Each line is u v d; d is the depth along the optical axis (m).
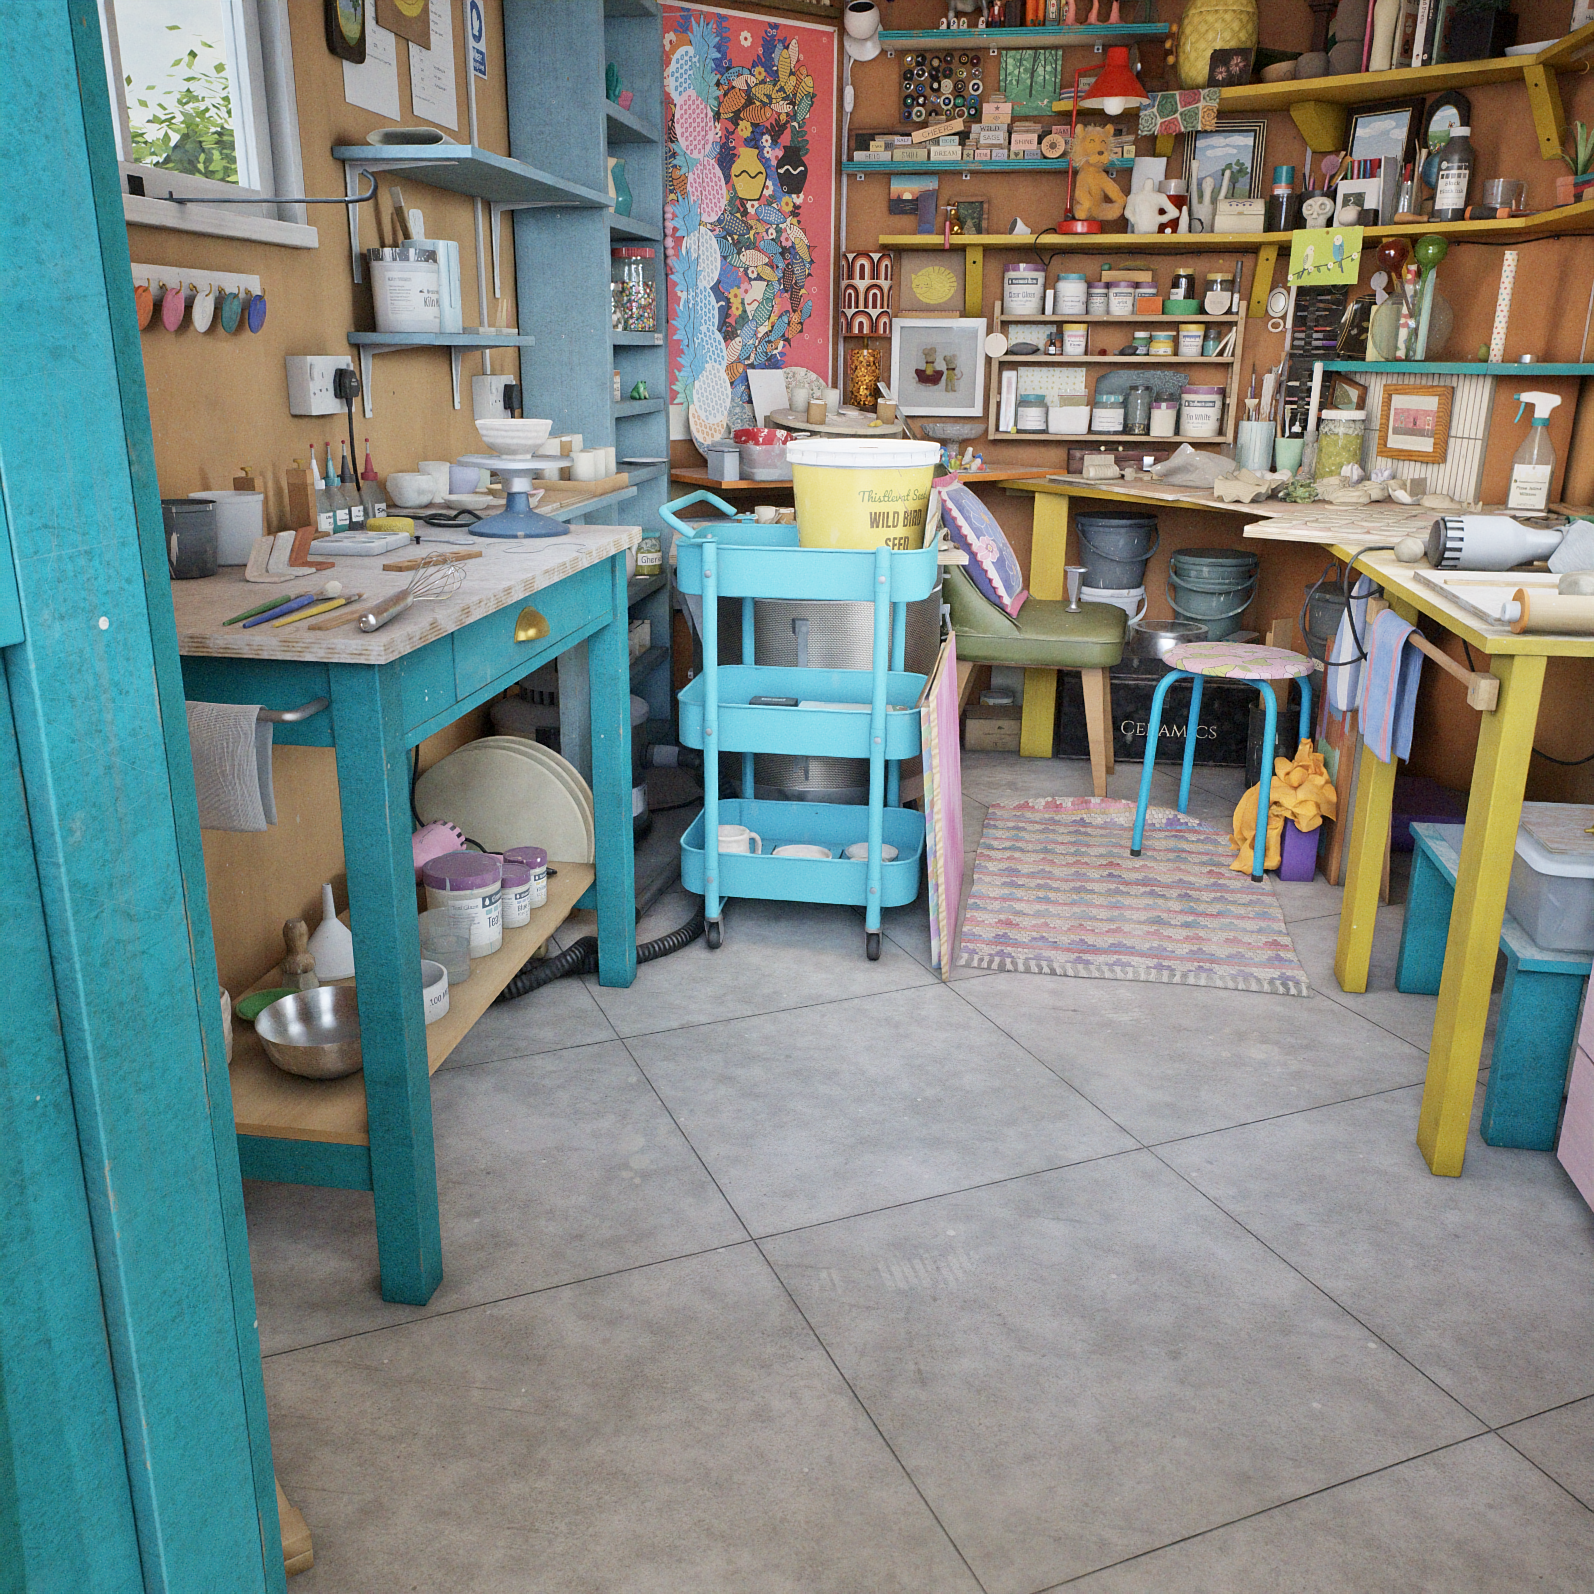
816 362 4.100
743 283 3.900
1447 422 3.381
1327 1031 2.410
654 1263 1.784
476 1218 1.872
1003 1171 1.989
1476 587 2.068
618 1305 1.704
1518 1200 1.937
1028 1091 2.204
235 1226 0.913
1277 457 3.909
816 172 3.948
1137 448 4.084
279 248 2.163
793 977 2.595
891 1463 1.468
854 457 2.423
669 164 3.690
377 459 2.522
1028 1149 2.044
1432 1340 1.661
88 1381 0.763
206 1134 0.807
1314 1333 1.669
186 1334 0.810
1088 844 3.294
